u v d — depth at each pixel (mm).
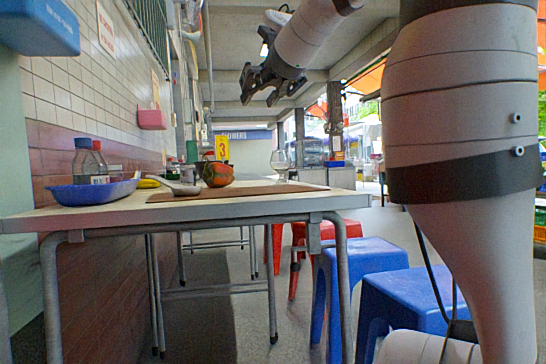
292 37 598
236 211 604
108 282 1186
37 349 721
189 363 1449
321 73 9958
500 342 211
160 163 2421
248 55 8381
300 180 6879
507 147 198
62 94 917
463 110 197
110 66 1369
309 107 13825
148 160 2006
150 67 2265
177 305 2075
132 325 1451
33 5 552
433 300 811
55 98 875
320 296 1527
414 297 834
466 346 263
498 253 205
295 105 14380
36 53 707
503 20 191
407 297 829
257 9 5316
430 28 205
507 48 192
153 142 2202
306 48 604
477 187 200
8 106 673
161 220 584
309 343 1540
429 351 262
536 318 1693
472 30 193
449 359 252
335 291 1221
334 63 9420
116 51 1470
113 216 570
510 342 210
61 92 912
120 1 1592
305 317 1829
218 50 7918
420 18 213
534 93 204
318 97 12378
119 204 668
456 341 273
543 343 1469
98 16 1244
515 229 206
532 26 200
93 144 746
